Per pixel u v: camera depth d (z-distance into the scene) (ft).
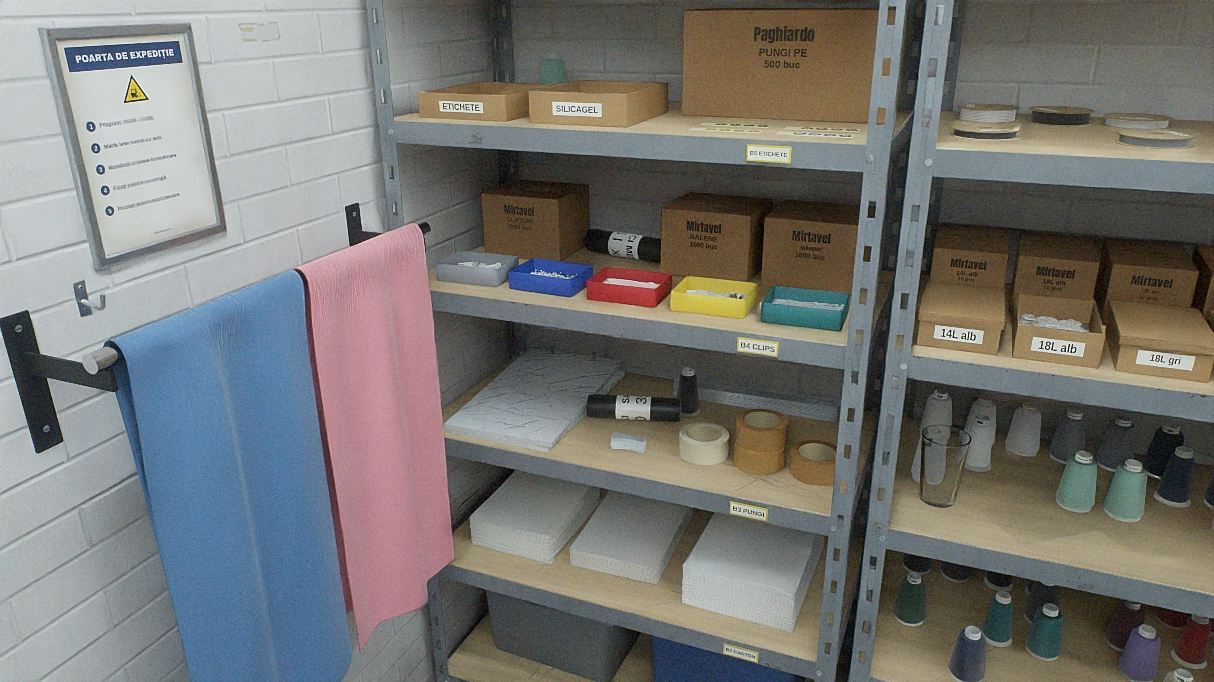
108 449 4.340
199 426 4.046
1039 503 5.569
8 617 3.978
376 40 5.538
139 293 4.384
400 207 5.909
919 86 4.408
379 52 5.655
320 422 5.091
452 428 6.499
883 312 5.691
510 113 5.598
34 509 4.024
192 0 4.440
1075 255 5.316
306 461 4.747
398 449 5.500
